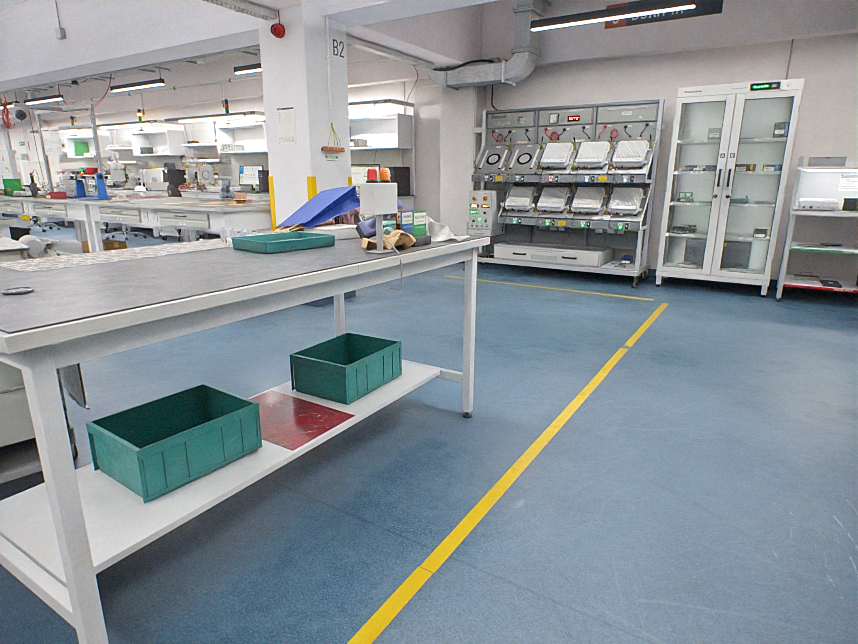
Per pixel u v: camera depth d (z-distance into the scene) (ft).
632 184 18.708
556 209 19.233
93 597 3.618
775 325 13.552
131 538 4.451
